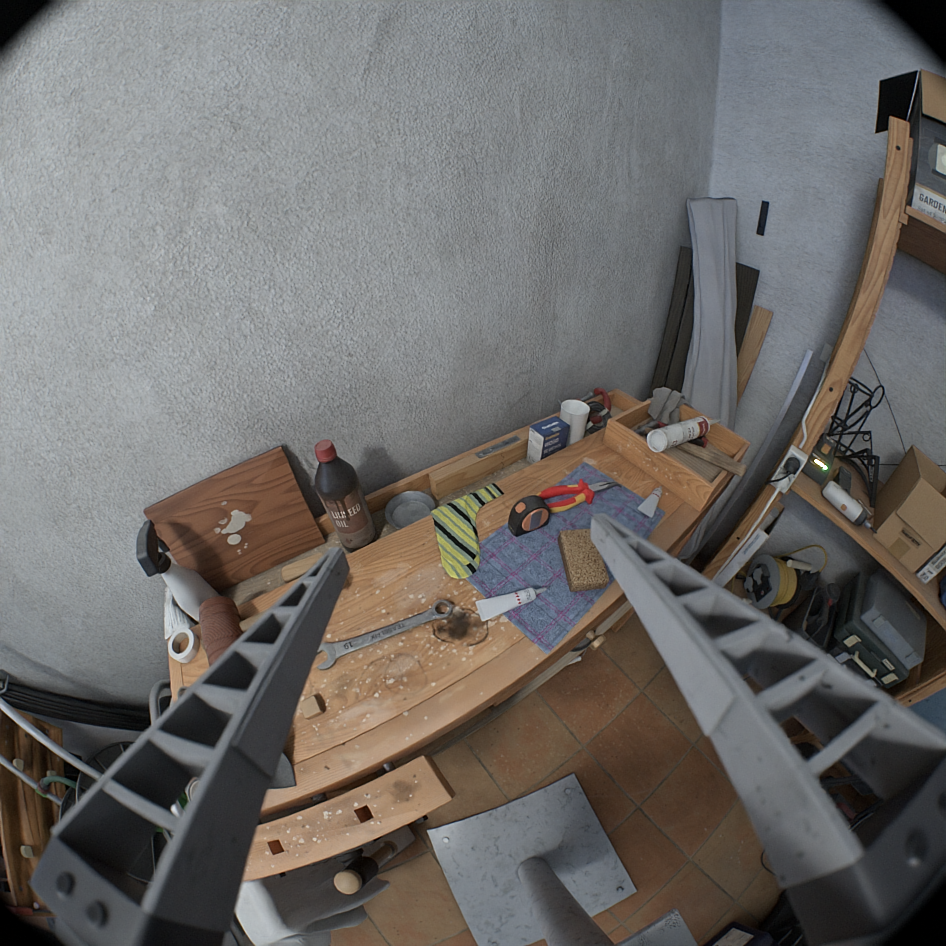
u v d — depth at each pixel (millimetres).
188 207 264
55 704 363
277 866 200
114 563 433
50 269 174
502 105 375
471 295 601
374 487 742
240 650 60
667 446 646
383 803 289
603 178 570
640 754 865
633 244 742
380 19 195
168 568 405
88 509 362
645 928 130
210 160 241
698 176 699
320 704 382
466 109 360
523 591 496
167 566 404
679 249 861
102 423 331
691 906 366
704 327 868
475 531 616
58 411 269
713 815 616
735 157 609
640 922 375
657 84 427
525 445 816
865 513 459
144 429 382
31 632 317
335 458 517
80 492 342
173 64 114
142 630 536
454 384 703
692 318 960
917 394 429
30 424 239
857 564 743
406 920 460
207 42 116
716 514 1338
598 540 100
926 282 278
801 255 620
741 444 706
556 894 364
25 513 270
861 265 455
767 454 1029
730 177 671
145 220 235
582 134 472
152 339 329
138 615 514
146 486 425
